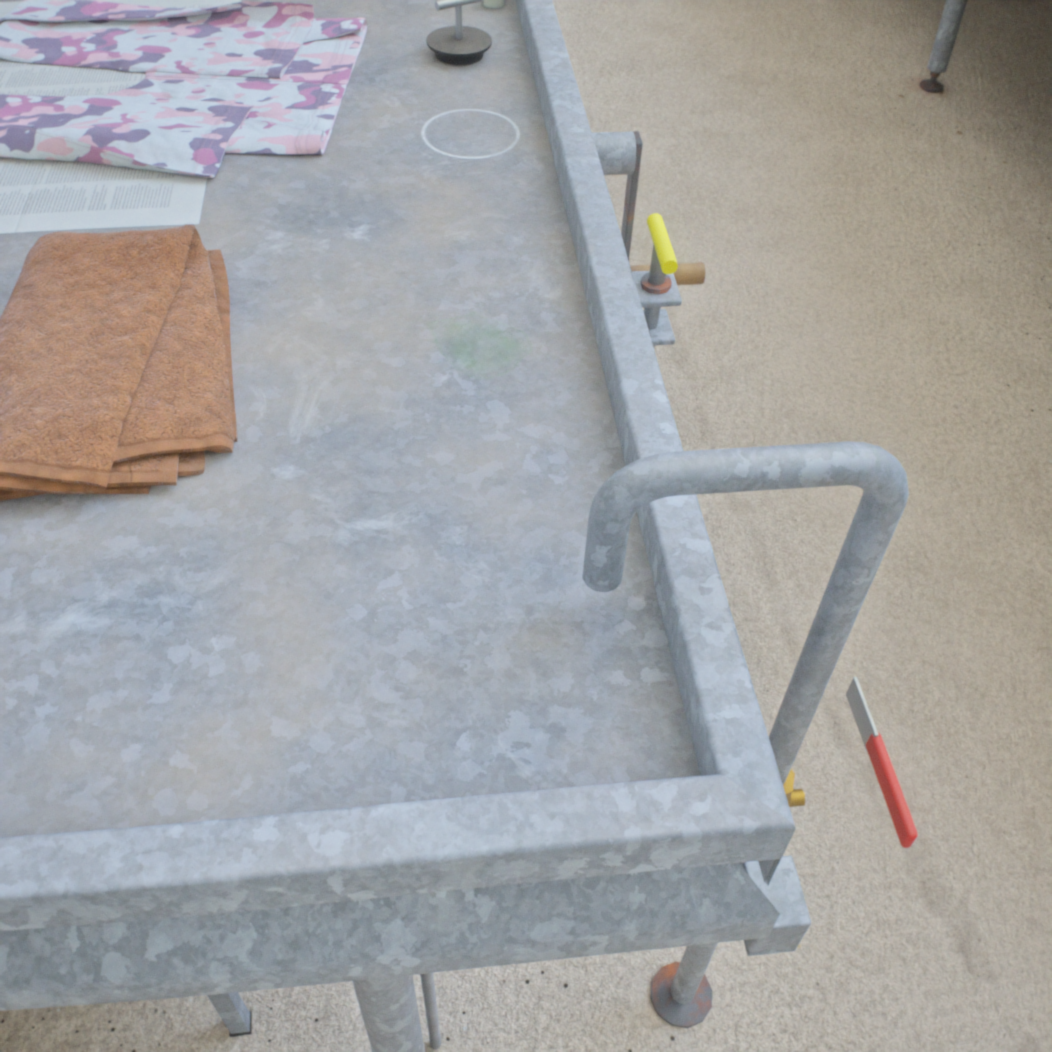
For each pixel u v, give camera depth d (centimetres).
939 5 298.2
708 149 237.4
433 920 52.2
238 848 46.5
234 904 47.5
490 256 82.7
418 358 74.2
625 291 74.7
